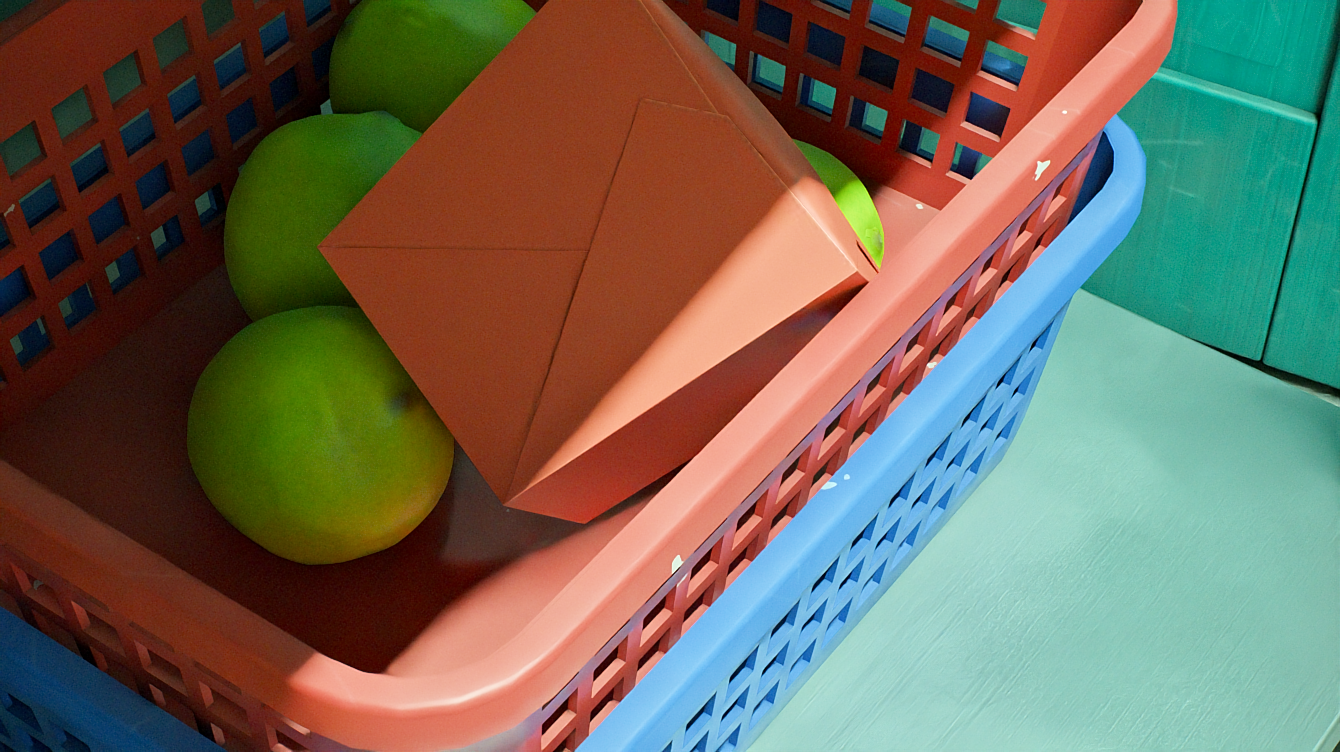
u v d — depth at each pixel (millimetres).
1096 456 817
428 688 531
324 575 693
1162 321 1136
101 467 720
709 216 618
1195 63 1050
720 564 633
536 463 627
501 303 633
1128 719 743
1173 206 1093
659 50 625
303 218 702
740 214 616
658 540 562
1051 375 843
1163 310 1132
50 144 708
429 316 638
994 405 758
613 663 609
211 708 598
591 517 697
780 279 613
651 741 604
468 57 757
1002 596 775
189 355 752
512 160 634
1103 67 682
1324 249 1071
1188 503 803
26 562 605
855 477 656
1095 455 817
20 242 710
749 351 622
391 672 670
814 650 730
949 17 767
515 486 628
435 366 637
